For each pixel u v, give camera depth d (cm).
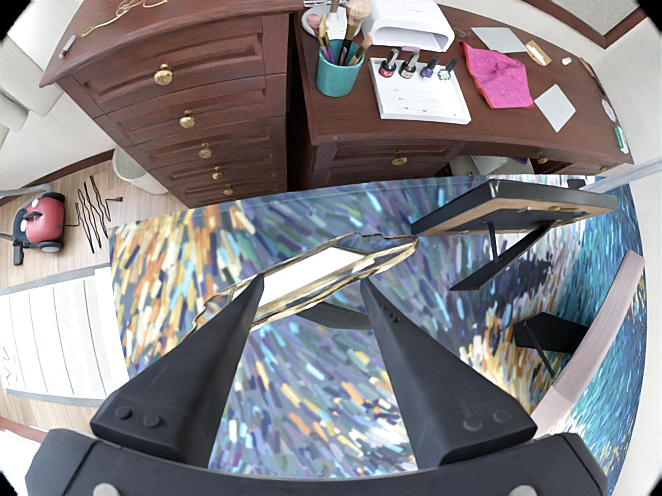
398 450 33.0
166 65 34.8
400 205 36.5
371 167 73.3
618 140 69.9
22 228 89.1
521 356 36.9
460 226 30.8
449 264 36.6
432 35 58.9
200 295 32.1
